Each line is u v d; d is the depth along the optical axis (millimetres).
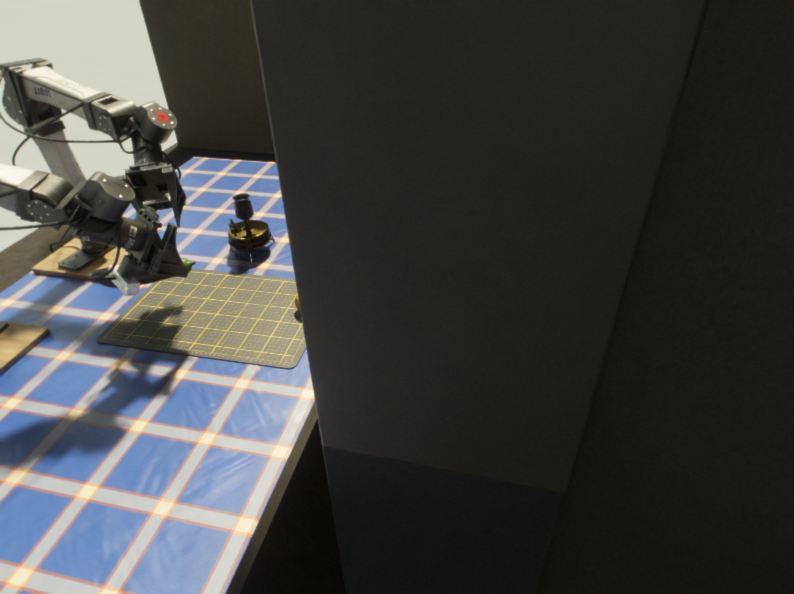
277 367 1026
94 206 862
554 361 526
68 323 1155
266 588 1420
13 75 1074
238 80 3775
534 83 380
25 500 801
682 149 411
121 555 728
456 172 434
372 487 733
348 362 597
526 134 403
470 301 507
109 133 1073
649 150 389
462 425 614
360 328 561
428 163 435
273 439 885
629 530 704
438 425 624
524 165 417
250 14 3488
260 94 3798
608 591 802
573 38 358
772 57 363
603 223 430
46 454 870
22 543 745
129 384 998
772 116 384
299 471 1719
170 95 3969
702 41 367
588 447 629
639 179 403
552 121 393
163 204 1151
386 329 554
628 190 410
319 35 396
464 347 543
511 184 429
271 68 419
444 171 436
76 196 856
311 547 1510
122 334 1116
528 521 694
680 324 502
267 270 1311
